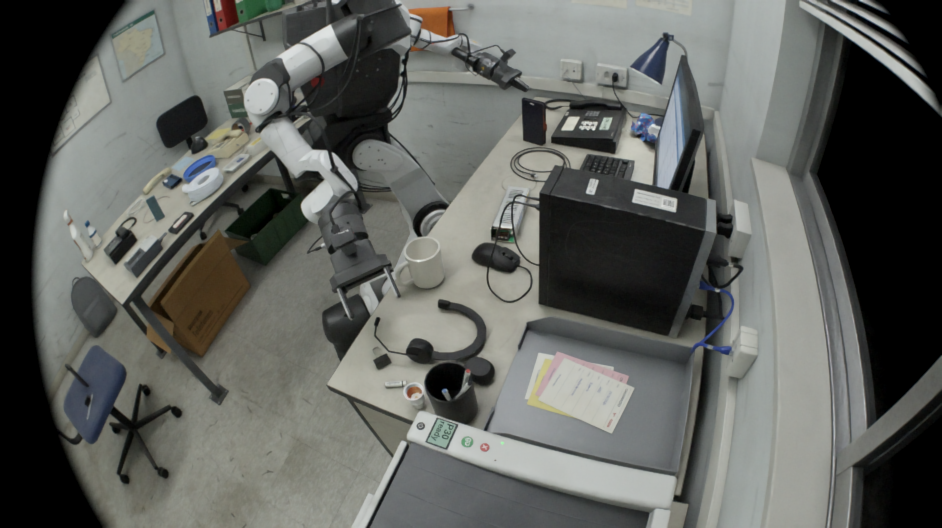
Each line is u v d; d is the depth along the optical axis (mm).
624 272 769
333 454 1431
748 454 500
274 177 2711
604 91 1560
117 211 1982
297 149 764
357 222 798
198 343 1706
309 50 686
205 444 1417
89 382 1081
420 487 498
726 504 504
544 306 923
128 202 2067
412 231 1470
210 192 1358
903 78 224
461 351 833
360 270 775
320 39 683
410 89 1878
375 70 895
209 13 1459
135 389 1579
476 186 1239
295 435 1480
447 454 529
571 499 491
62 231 1508
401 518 467
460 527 464
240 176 1445
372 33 708
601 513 476
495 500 490
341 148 1022
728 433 603
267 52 1927
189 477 1295
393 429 880
